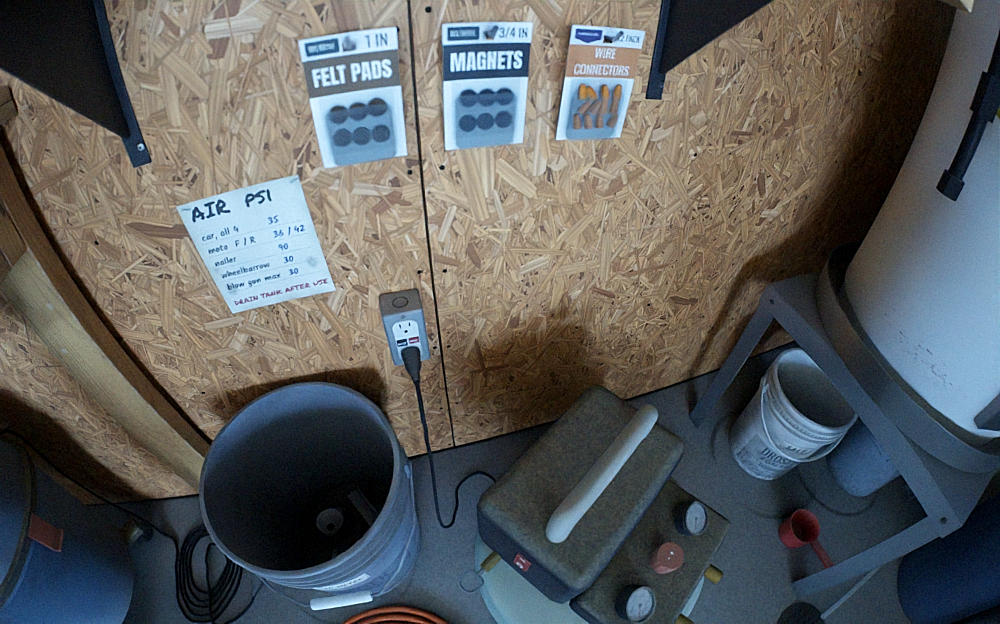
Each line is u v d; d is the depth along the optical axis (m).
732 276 0.789
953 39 0.286
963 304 0.340
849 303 0.584
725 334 0.958
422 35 0.347
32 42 0.138
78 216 0.326
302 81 0.341
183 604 0.593
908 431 0.421
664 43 0.407
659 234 0.637
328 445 0.719
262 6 0.279
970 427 0.362
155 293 0.432
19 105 0.216
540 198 0.525
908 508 0.726
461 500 0.831
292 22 0.299
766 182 0.625
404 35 0.342
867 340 0.523
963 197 0.318
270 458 0.636
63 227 0.324
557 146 0.478
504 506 0.448
